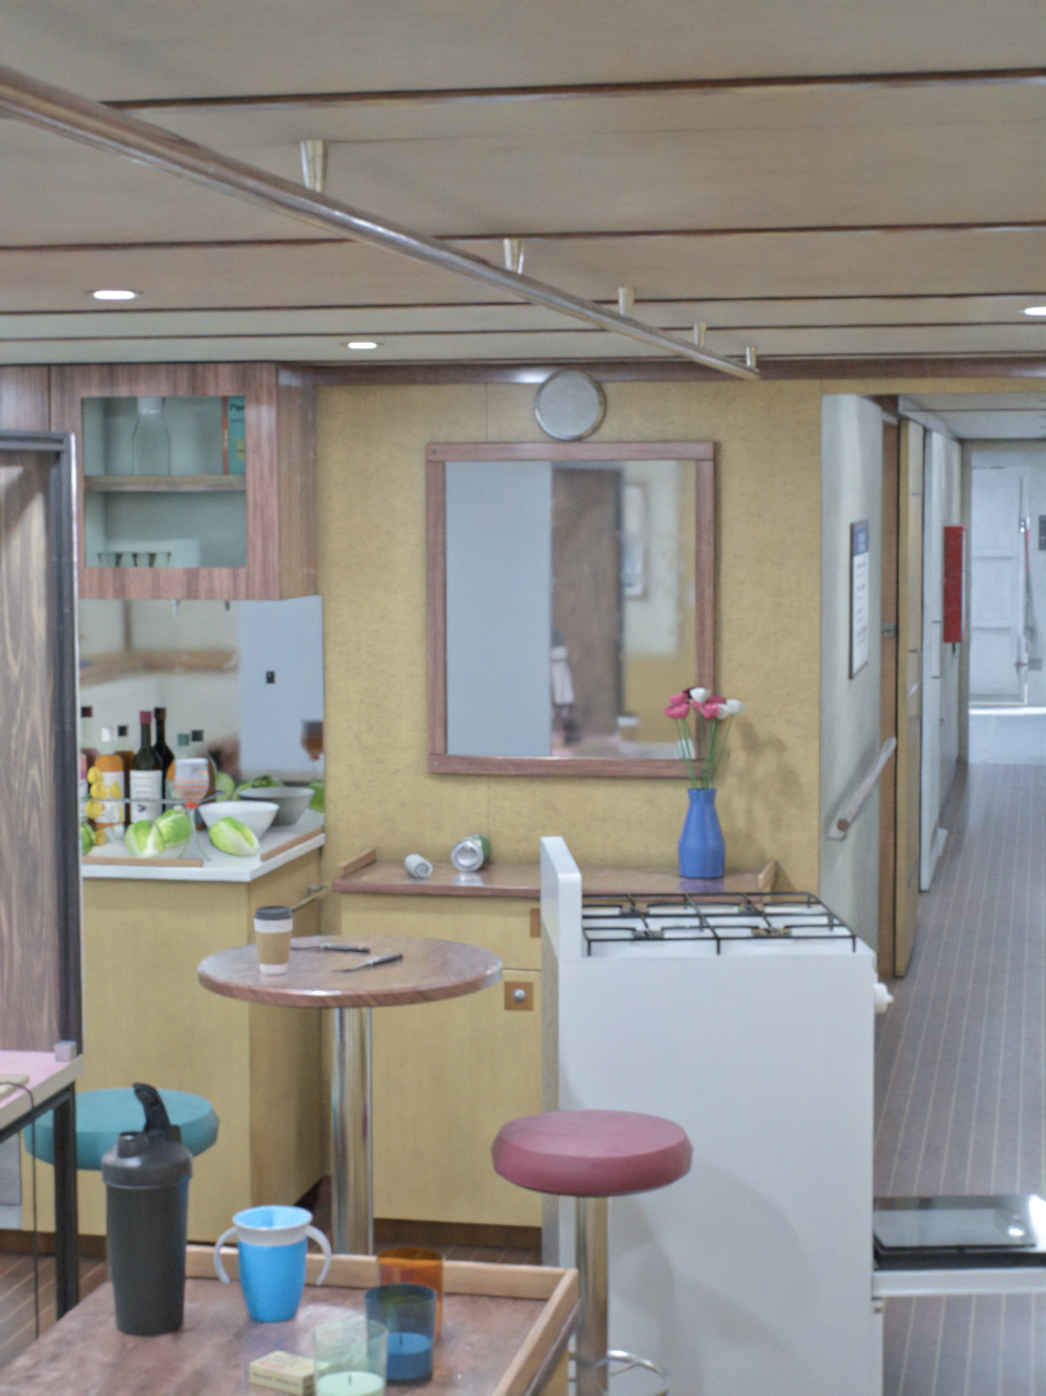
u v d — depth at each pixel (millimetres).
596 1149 4148
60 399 5867
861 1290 4635
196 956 5636
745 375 5143
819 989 4584
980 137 2109
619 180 2397
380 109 1941
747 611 5909
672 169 2315
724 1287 4620
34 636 4109
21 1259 5793
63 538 4056
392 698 6097
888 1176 6463
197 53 1687
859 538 6939
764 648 5908
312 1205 6220
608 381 5925
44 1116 4383
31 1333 5286
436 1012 5796
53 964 4150
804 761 5911
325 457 6081
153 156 1714
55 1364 2610
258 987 4122
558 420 5950
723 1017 4578
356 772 6130
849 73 1778
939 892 10959
